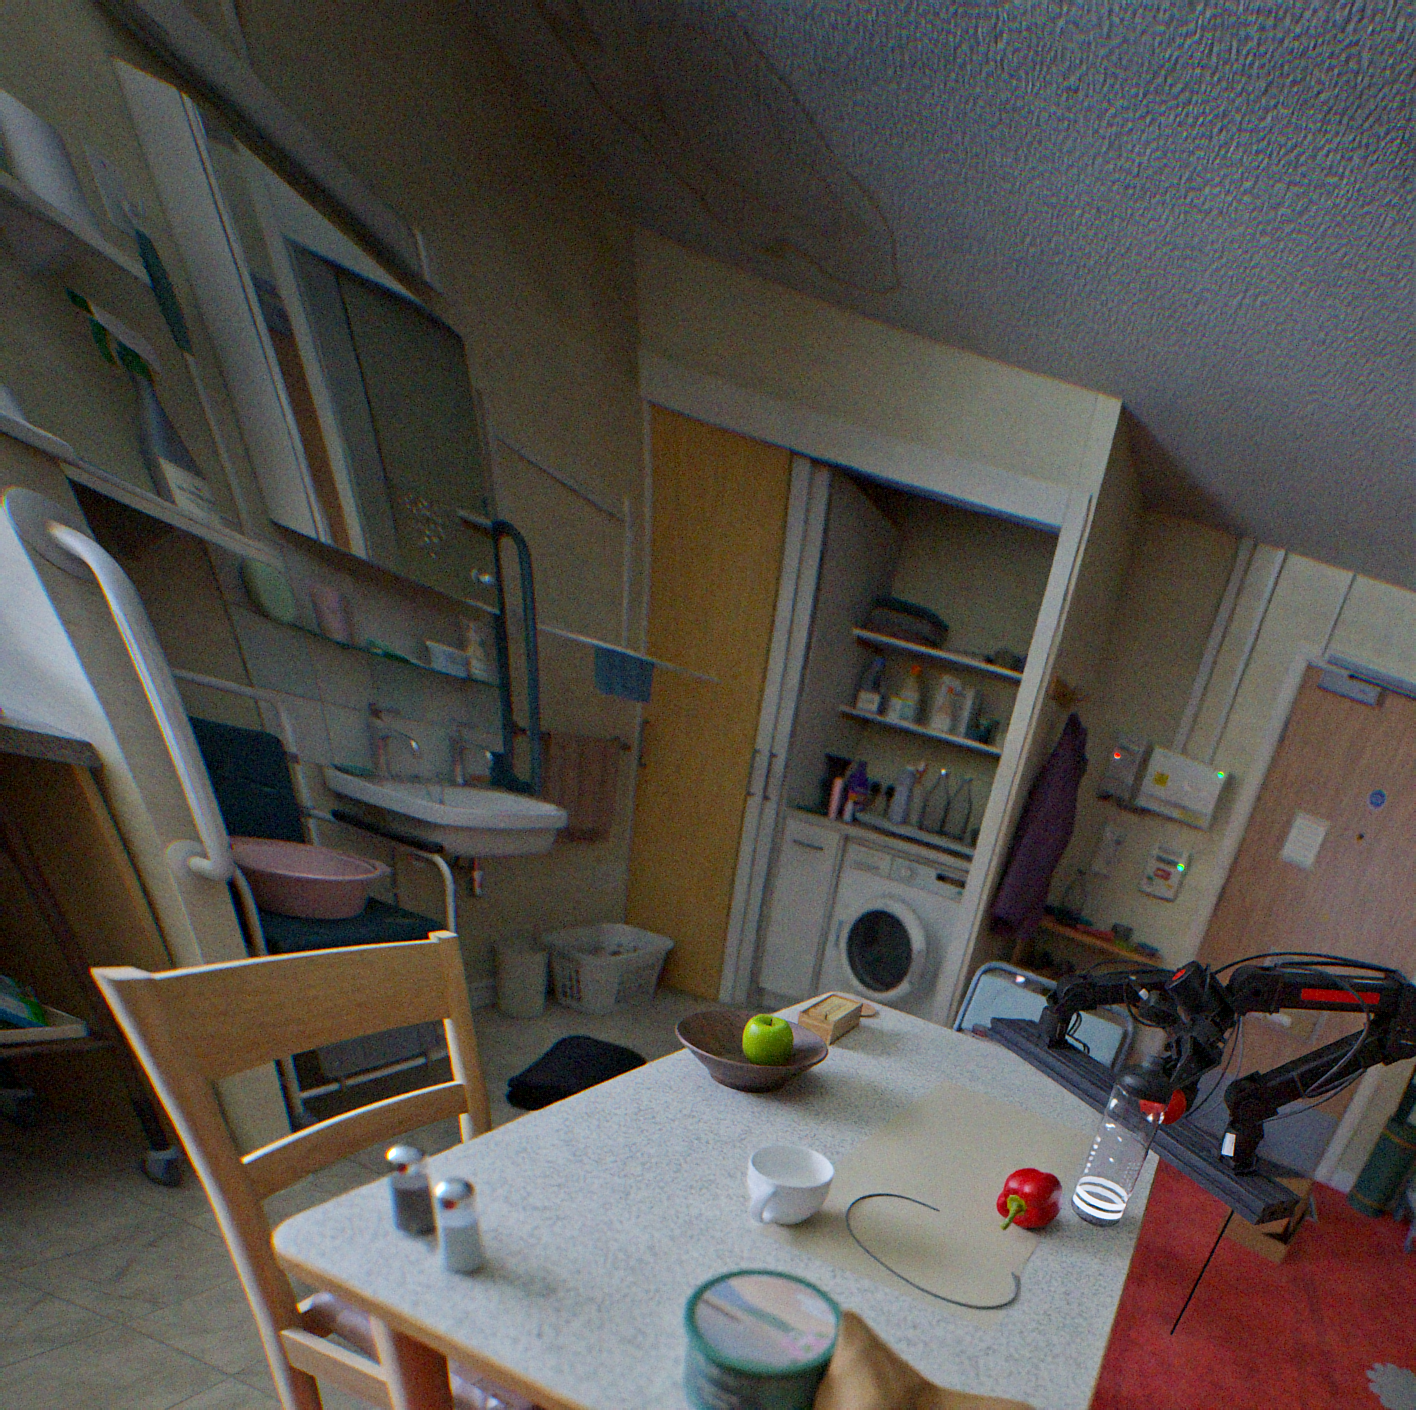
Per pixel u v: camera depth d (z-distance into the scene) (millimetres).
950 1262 904
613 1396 606
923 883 3109
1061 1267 965
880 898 3108
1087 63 1341
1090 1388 791
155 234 1517
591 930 3110
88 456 1504
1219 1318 2437
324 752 1943
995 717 3195
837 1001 1429
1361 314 1564
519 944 2777
